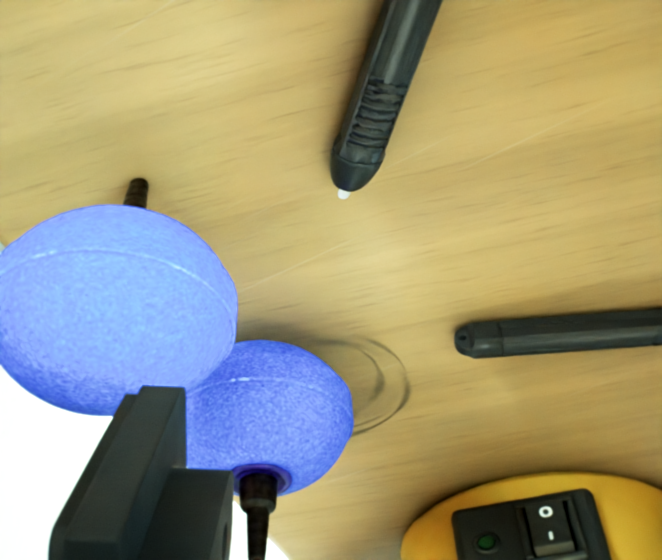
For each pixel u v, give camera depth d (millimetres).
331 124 218
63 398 177
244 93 211
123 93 210
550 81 211
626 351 284
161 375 176
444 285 260
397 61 193
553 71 209
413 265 254
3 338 175
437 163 228
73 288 169
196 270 179
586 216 242
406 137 222
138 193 222
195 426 243
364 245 248
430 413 305
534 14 198
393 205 238
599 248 251
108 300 169
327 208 238
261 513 234
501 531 312
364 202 237
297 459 241
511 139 223
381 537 367
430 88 212
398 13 185
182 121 217
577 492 315
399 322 271
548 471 334
